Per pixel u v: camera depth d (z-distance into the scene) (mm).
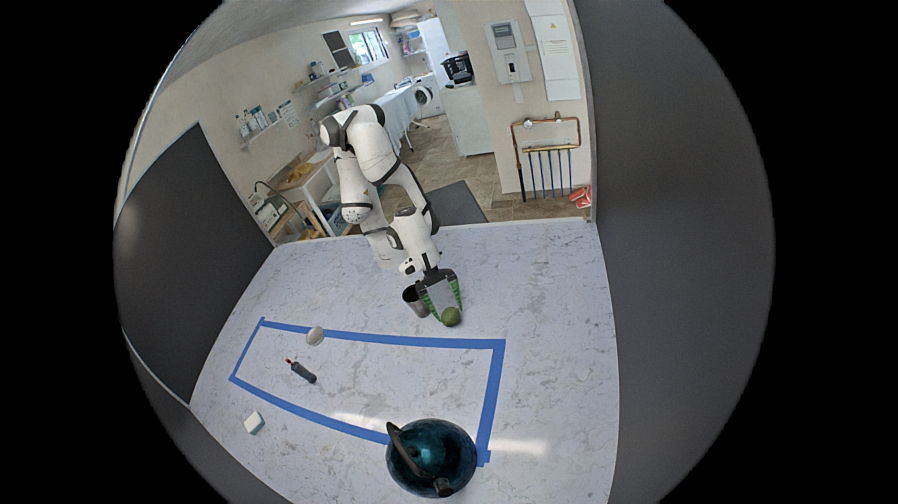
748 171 118
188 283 1128
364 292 1211
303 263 1523
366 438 736
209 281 1273
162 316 915
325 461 690
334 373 944
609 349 730
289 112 2496
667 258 373
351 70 3178
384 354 956
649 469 265
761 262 109
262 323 1252
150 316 823
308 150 2810
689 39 124
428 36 4234
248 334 1222
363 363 949
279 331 1178
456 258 1203
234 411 882
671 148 306
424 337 965
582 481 484
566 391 690
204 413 880
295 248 1677
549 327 854
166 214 985
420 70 5307
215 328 1271
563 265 1012
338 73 3200
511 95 1975
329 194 3047
